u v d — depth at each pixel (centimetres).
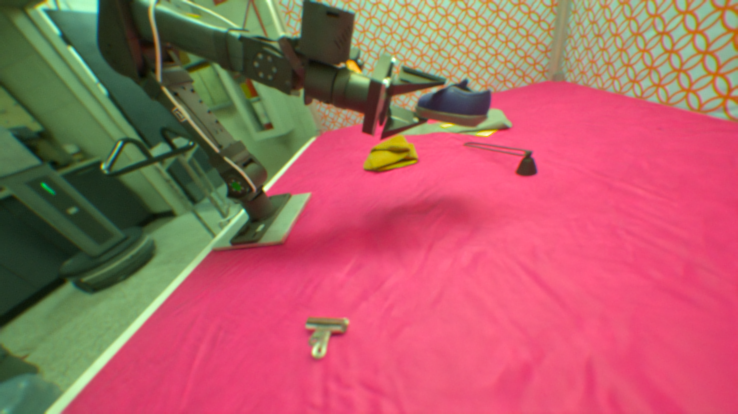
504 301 27.3
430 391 22.1
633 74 61.8
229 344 31.9
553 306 25.5
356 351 26.9
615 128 52.2
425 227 41.3
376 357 25.8
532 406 19.6
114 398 29.7
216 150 43.9
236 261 47.3
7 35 194.5
